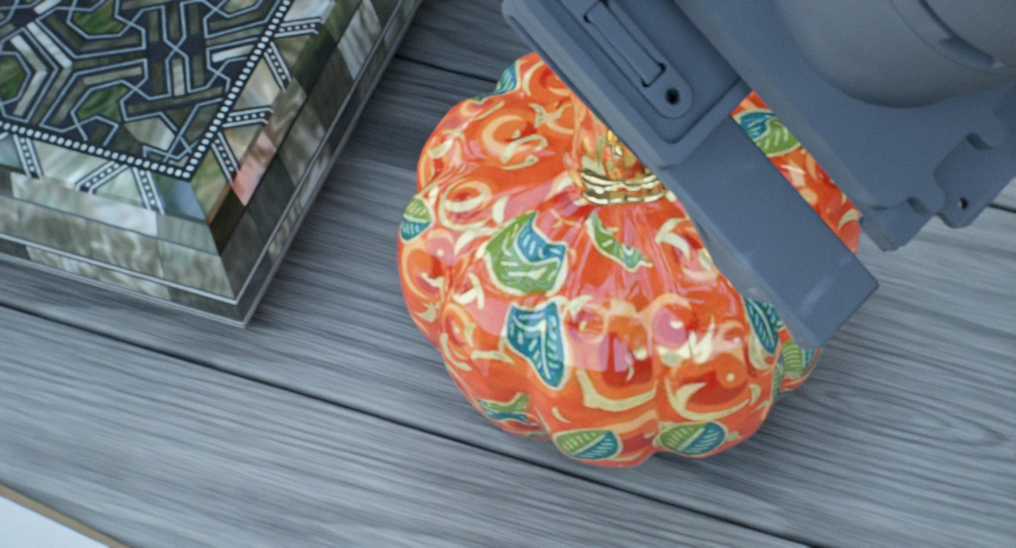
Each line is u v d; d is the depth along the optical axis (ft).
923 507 2.455
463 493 2.515
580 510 2.490
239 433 2.583
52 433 2.605
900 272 2.626
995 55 1.437
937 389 2.535
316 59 2.627
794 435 2.518
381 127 2.812
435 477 2.529
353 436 2.568
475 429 2.558
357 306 2.666
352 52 2.688
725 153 1.666
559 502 2.498
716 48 1.622
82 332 2.680
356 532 2.499
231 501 2.535
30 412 2.624
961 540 2.429
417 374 2.606
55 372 2.652
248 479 2.548
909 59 1.501
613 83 1.628
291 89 2.592
